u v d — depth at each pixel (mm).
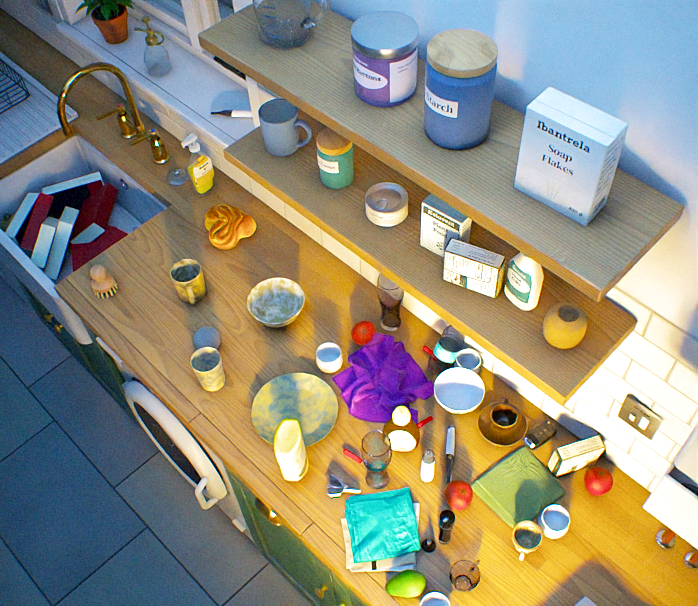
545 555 1704
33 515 2781
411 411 1923
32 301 2964
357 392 1930
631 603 1631
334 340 2064
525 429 1868
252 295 2088
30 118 2648
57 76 2796
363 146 1337
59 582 2633
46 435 2971
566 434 1873
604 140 1062
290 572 2405
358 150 1740
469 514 1768
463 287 1504
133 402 2424
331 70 1433
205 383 1955
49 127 2613
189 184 2431
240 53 1477
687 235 1250
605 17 1114
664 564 1676
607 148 1059
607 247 1157
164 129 2590
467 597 1659
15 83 2620
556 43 1210
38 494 2829
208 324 2114
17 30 2988
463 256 1435
